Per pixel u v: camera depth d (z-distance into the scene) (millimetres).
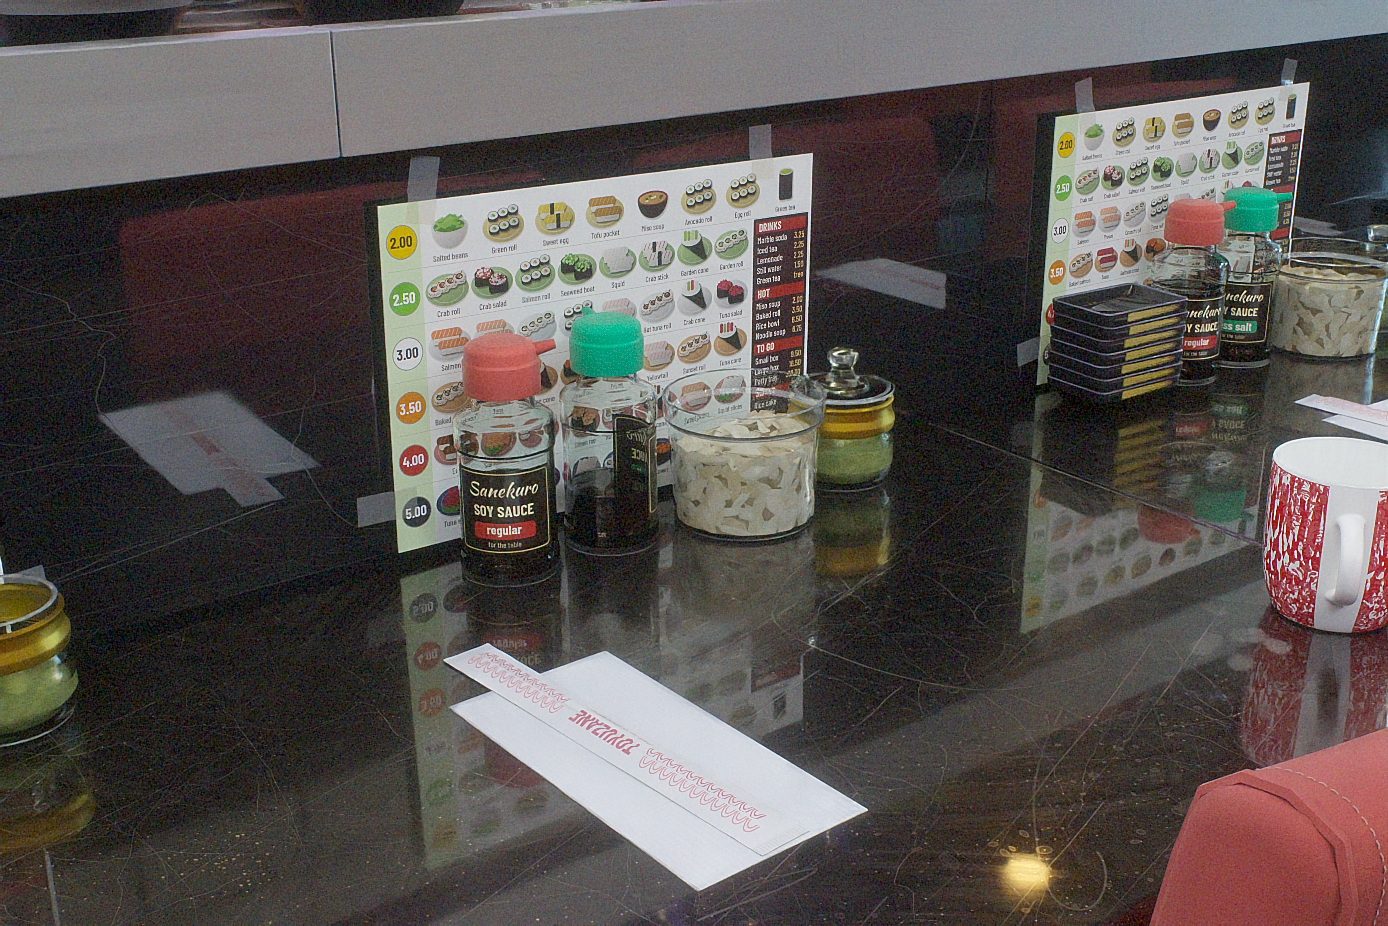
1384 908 586
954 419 1297
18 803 783
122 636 950
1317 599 934
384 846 748
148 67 851
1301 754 819
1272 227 1386
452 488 1046
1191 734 838
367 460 1015
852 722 851
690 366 1135
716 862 734
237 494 969
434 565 1039
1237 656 918
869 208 1208
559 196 1033
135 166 861
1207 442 1245
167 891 716
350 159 953
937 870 728
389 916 699
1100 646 930
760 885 718
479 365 968
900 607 979
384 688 888
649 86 1039
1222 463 1203
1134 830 757
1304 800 580
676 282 1107
